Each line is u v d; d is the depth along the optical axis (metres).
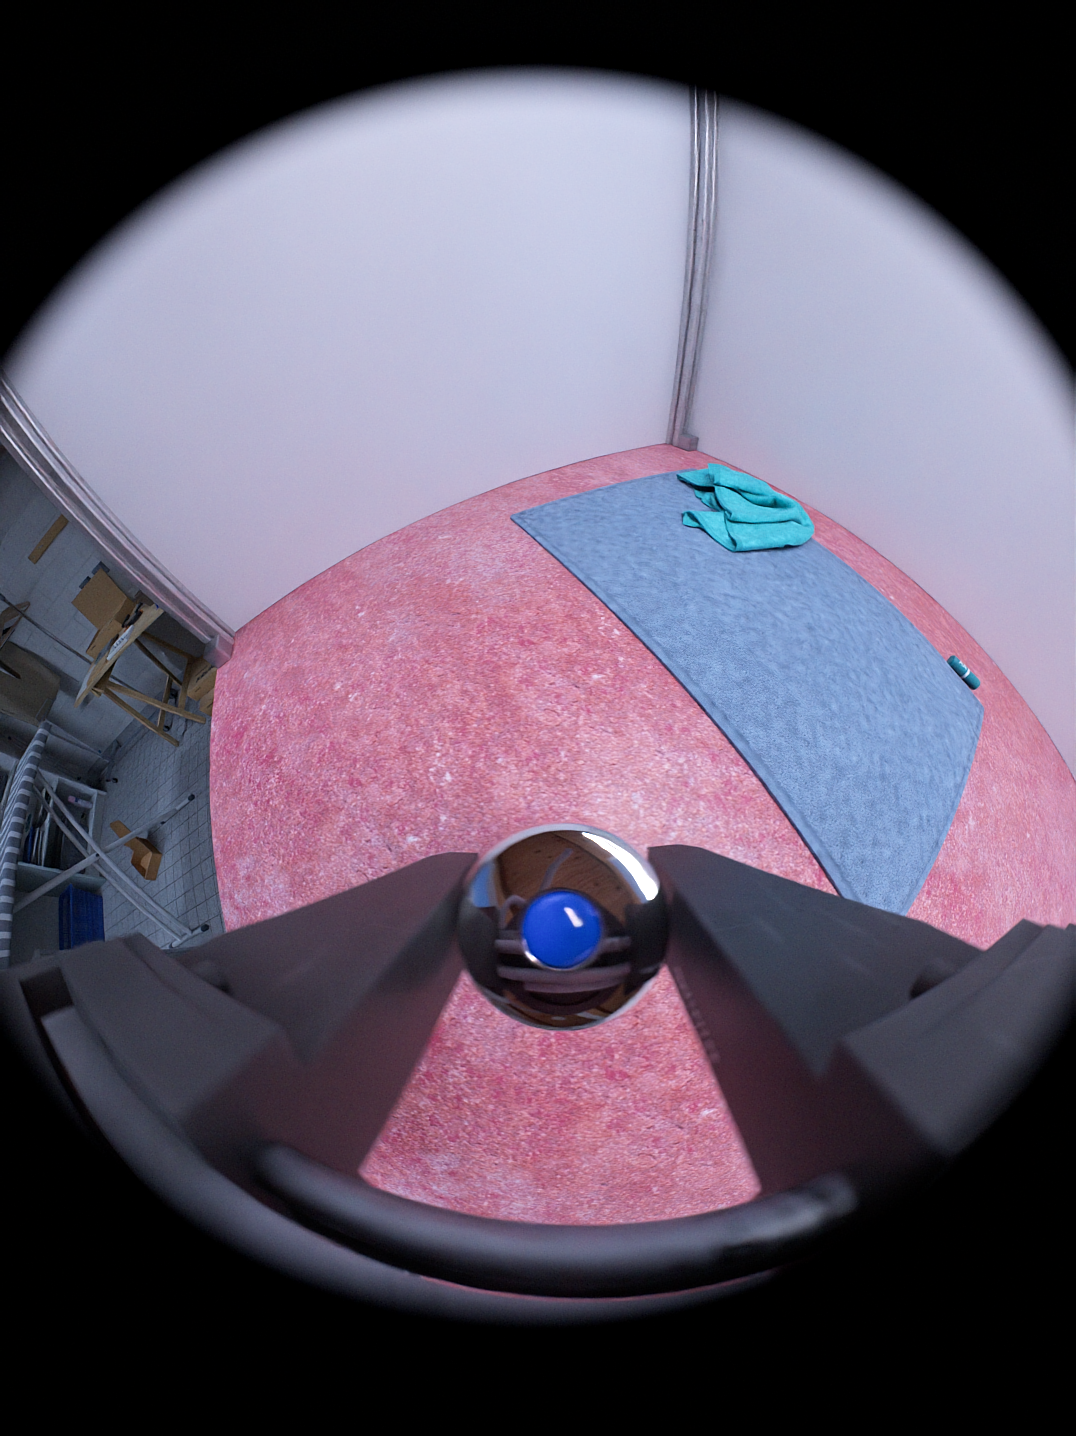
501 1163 0.069
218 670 0.286
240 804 0.196
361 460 0.277
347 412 0.228
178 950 0.557
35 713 0.592
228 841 0.180
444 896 0.057
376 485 0.310
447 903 0.058
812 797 0.156
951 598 0.208
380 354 0.197
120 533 0.141
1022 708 0.135
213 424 0.154
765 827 0.156
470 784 0.193
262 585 0.307
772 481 0.373
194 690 1.332
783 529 0.267
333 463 0.261
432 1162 0.067
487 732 0.210
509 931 0.055
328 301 0.130
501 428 0.333
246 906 0.154
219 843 0.179
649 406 0.396
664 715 0.202
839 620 0.223
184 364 0.097
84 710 1.064
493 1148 0.075
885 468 0.212
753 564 0.268
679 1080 0.090
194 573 0.236
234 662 0.287
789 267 0.120
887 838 0.130
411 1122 0.084
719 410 0.364
